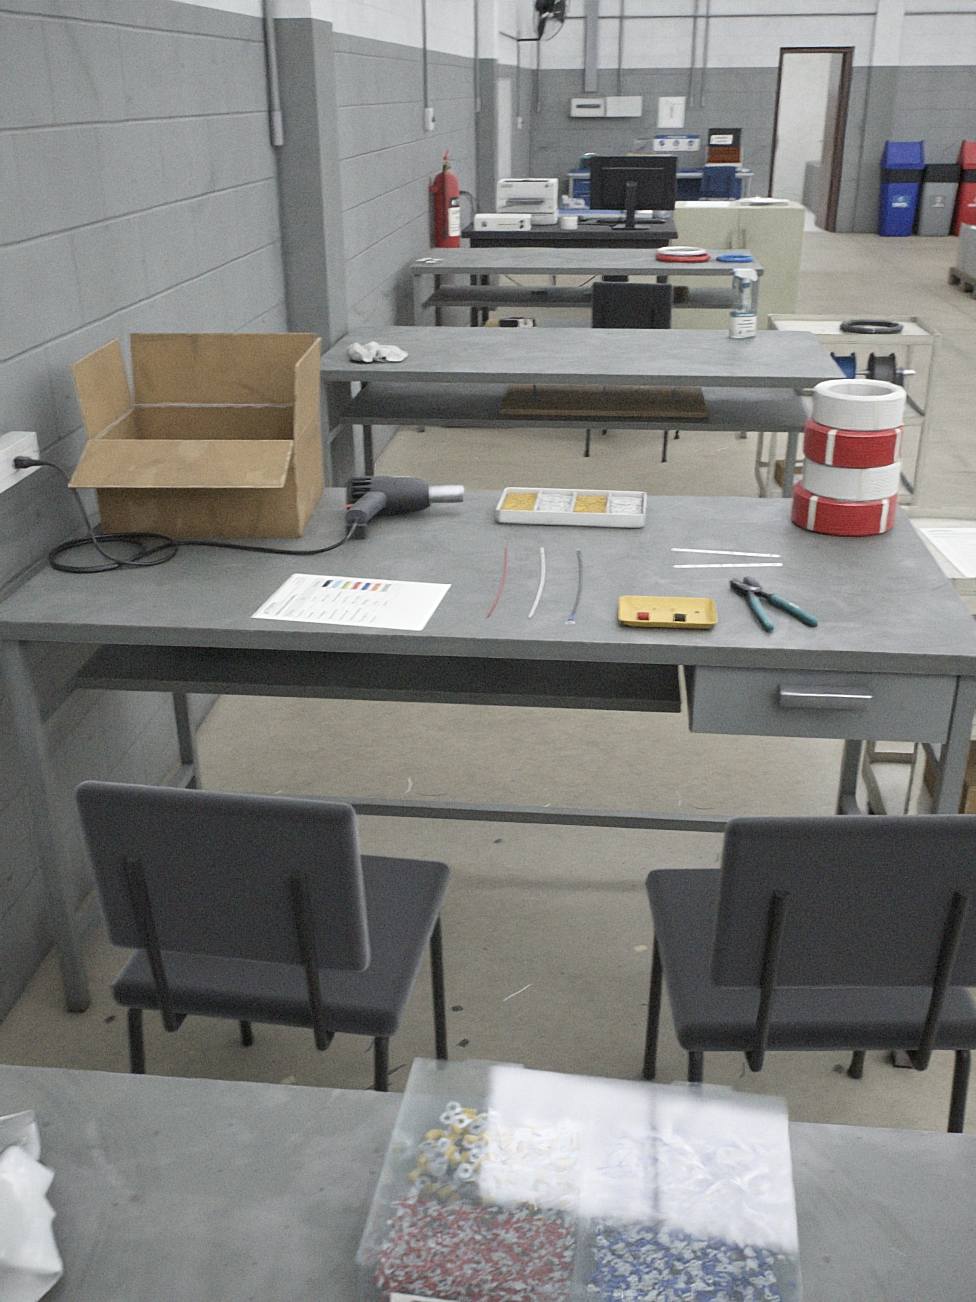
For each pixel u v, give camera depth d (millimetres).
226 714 3618
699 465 5961
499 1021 2420
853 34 14442
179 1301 911
